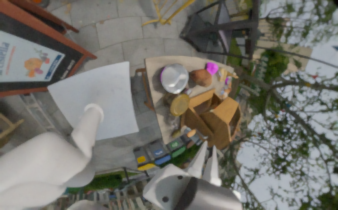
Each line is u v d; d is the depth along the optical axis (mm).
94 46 310
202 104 542
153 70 250
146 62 219
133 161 2094
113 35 362
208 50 1123
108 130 316
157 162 1336
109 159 1383
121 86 258
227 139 237
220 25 216
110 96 248
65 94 91
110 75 205
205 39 736
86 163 60
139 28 451
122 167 2054
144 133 1520
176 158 2990
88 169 56
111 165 1605
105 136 318
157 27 526
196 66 335
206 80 290
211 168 70
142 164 1268
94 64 434
